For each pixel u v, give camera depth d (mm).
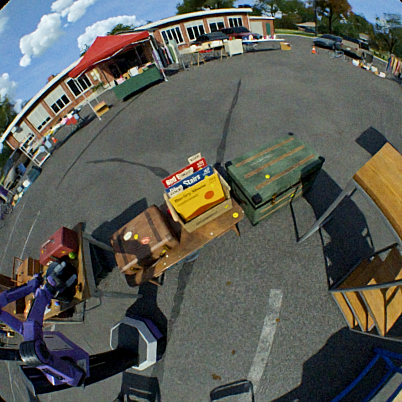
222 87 3378
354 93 2407
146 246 962
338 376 508
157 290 1358
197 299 1248
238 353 922
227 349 961
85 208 2241
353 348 610
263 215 1373
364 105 2091
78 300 692
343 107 2144
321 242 1218
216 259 1401
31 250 2184
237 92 3047
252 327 1021
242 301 1158
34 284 545
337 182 1457
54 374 171
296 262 1204
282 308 1041
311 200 1448
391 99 2102
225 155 2042
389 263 567
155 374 897
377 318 437
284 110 2345
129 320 1050
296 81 3008
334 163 1587
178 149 2342
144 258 946
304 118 2136
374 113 1903
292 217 1419
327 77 3051
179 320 1173
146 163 2365
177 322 1166
